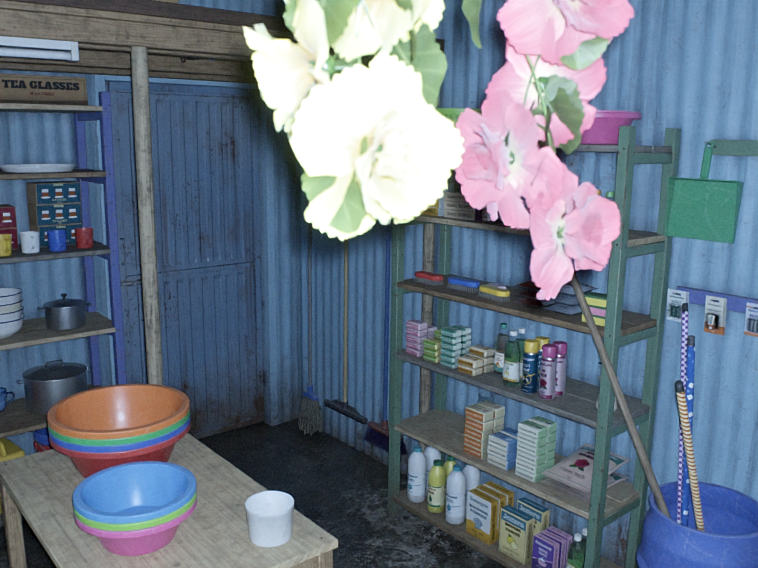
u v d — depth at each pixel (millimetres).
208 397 4159
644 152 2274
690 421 1979
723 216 2241
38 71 3170
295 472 3758
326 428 4262
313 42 498
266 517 1752
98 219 3498
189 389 4061
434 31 3208
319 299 4162
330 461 3893
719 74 2276
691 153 2381
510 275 3049
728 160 2283
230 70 3362
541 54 688
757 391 2303
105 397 2330
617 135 2370
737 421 2357
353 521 3278
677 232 2357
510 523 2808
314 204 504
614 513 2513
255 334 4278
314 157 483
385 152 494
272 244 4158
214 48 2481
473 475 3082
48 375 3172
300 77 510
